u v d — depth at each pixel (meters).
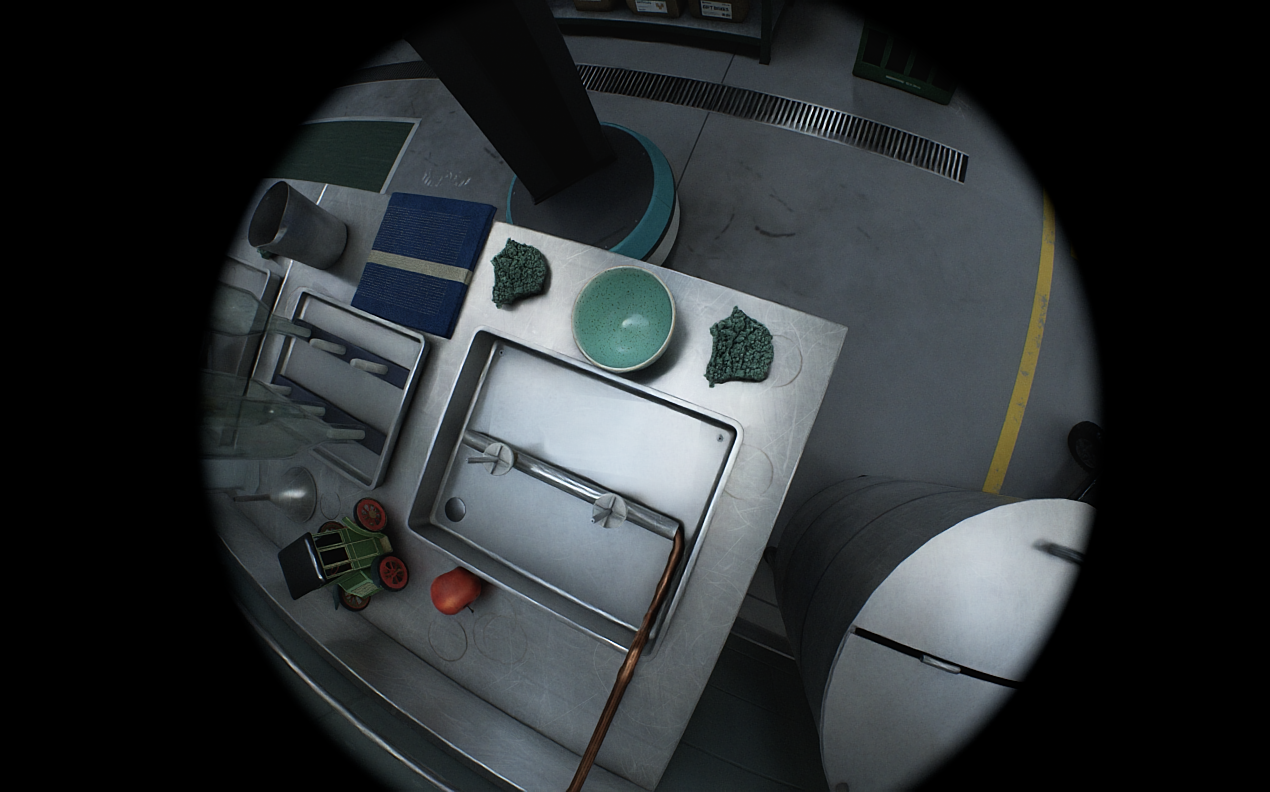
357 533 0.541
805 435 0.492
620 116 1.526
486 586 0.556
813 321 0.500
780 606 0.863
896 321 1.276
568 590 0.527
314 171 1.870
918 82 1.237
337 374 0.633
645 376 0.536
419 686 0.514
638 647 0.387
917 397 1.246
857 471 1.266
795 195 1.370
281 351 0.648
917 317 1.263
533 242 0.584
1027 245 1.199
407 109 1.766
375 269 0.629
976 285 1.230
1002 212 1.223
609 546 0.521
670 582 0.484
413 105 1.760
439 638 0.565
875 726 0.407
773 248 1.371
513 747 0.482
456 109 1.697
